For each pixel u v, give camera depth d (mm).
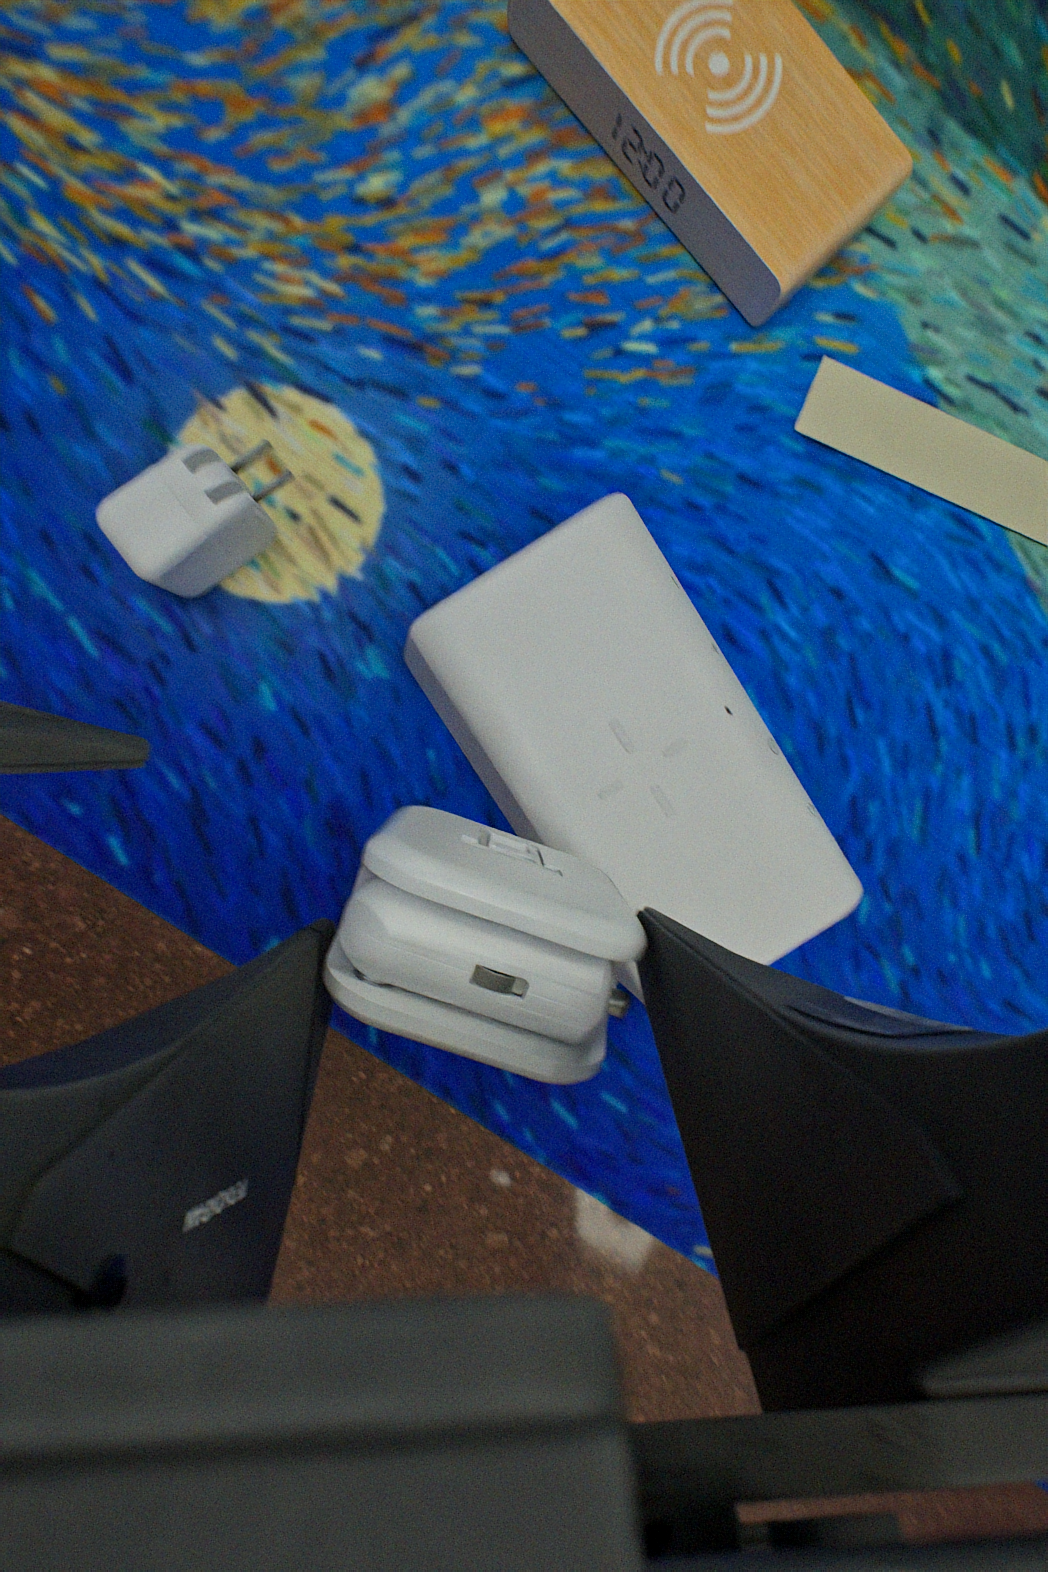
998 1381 61
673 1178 309
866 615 297
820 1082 71
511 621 212
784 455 291
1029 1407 59
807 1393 81
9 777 280
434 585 285
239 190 271
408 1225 304
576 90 266
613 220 280
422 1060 298
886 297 289
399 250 276
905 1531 329
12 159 265
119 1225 63
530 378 282
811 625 296
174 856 286
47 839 282
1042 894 311
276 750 286
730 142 253
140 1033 80
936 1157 54
